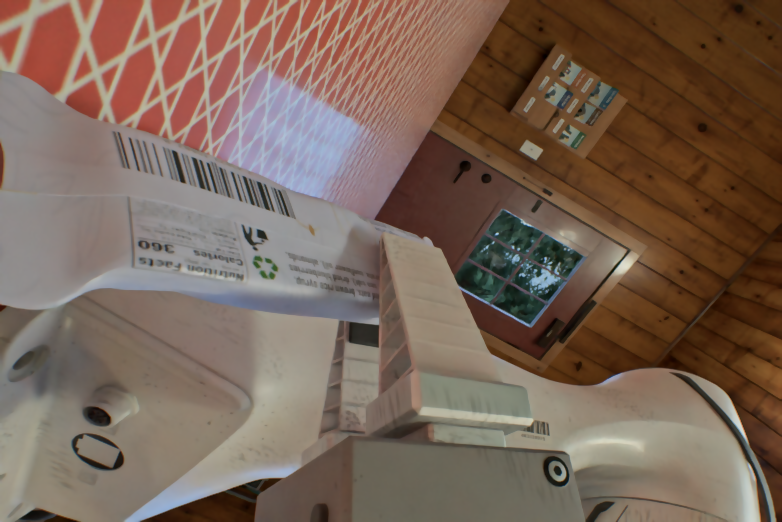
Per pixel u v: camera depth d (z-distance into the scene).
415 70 0.555
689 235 2.788
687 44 2.459
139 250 0.093
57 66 0.122
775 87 2.520
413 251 0.161
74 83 0.130
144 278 0.095
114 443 0.206
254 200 0.126
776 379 2.195
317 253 0.135
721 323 2.738
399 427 0.112
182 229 0.102
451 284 0.156
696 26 2.431
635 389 0.301
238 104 0.220
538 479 0.115
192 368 0.179
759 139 2.607
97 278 0.088
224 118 0.216
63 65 0.124
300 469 0.116
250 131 0.249
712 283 2.883
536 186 2.690
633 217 2.757
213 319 0.189
